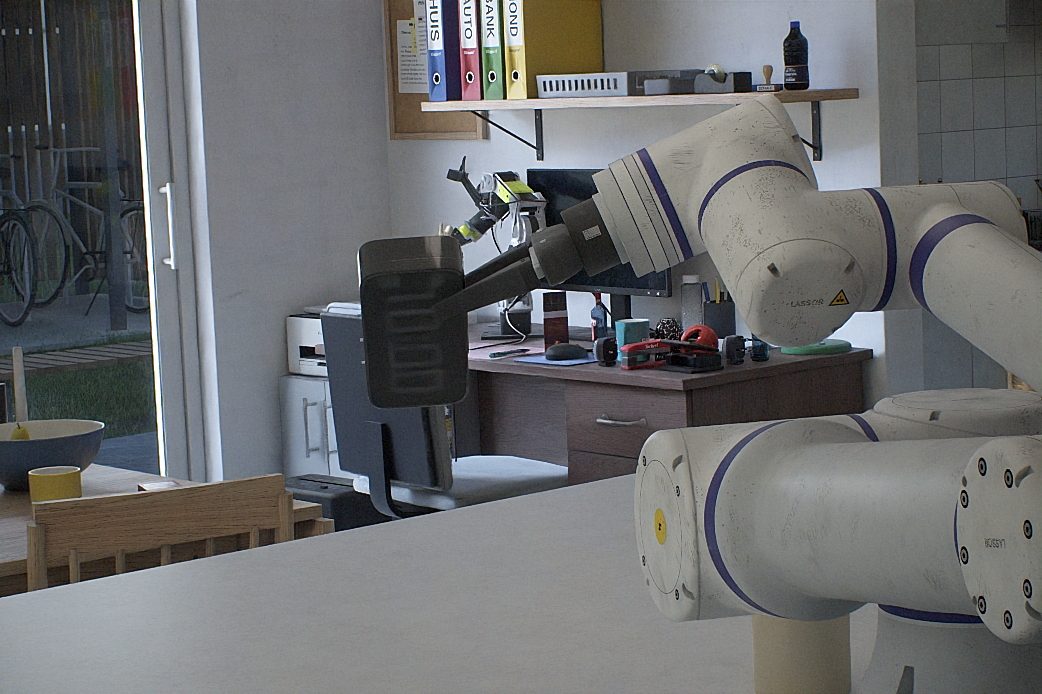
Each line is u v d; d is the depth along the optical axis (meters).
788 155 1.998
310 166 7.087
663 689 2.274
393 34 7.168
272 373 7.041
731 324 6.158
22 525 3.948
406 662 2.421
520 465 6.117
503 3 6.356
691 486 1.942
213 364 6.919
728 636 2.472
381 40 7.230
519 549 2.964
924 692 2.023
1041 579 1.367
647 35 6.397
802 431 1.891
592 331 5.983
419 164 7.164
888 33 5.844
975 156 7.186
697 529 1.934
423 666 2.402
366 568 2.889
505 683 2.322
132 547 3.441
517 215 6.334
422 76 7.087
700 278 6.348
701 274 6.344
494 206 6.515
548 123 6.723
